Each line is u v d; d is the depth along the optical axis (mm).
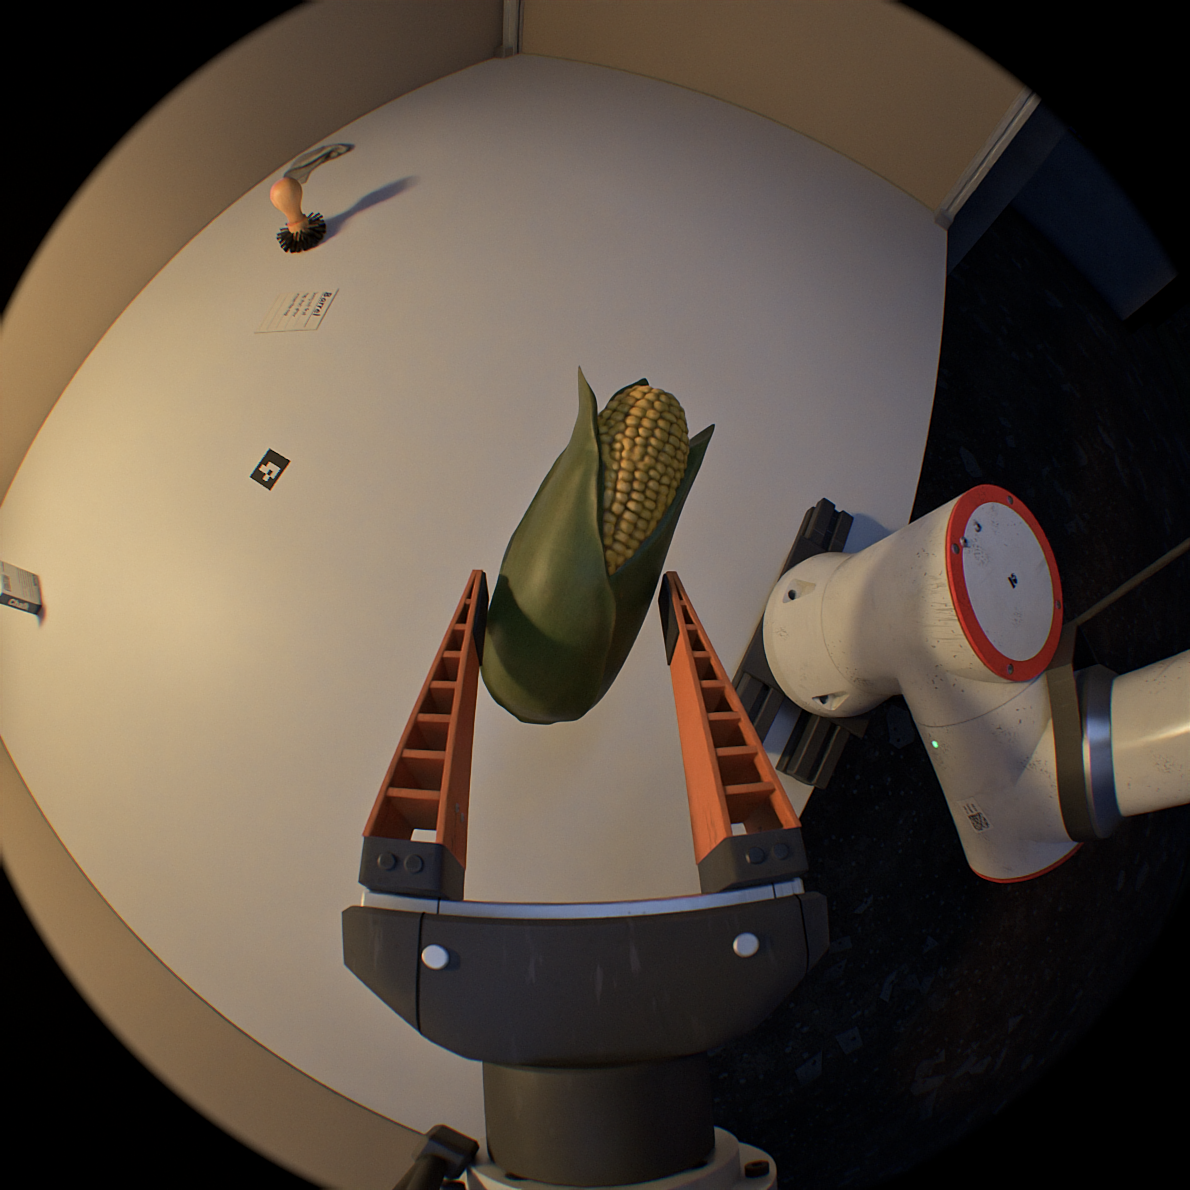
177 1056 188
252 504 437
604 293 542
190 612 403
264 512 437
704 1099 64
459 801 125
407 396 482
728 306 560
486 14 599
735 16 520
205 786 366
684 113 718
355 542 441
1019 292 2032
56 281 301
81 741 343
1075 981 1066
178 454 438
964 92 426
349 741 400
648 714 436
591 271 550
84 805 325
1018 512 230
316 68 442
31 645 351
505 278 534
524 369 503
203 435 447
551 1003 76
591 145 639
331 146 569
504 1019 72
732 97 751
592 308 534
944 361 1664
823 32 472
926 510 1452
